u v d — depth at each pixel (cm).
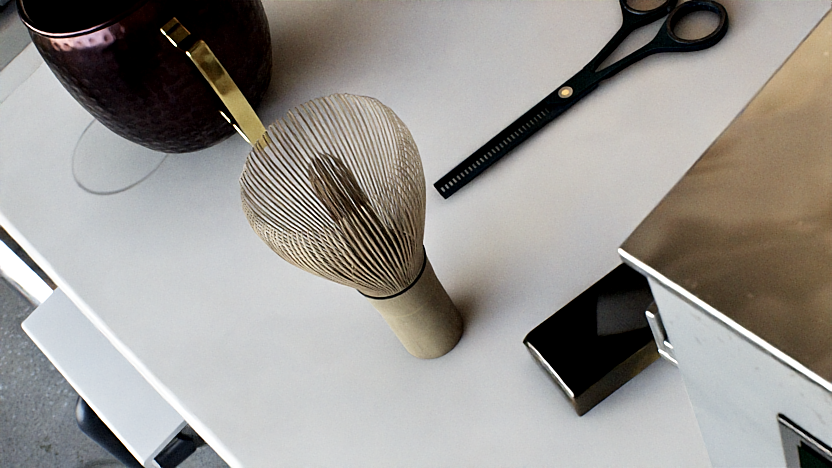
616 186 47.2
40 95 62.4
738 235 18.9
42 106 61.8
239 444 46.6
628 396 42.3
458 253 48.0
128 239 54.5
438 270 47.9
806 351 17.4
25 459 162.1
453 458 43.3
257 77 52.7
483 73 52.7
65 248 55.6
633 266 19.4
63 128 60.2
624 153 47.9
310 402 46.6
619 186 47.1
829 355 17.3
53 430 163.2
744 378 20.2
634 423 41.7
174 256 53.0
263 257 51.2
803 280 18.1
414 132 52.2
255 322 49.5
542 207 47.8
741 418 22.0
